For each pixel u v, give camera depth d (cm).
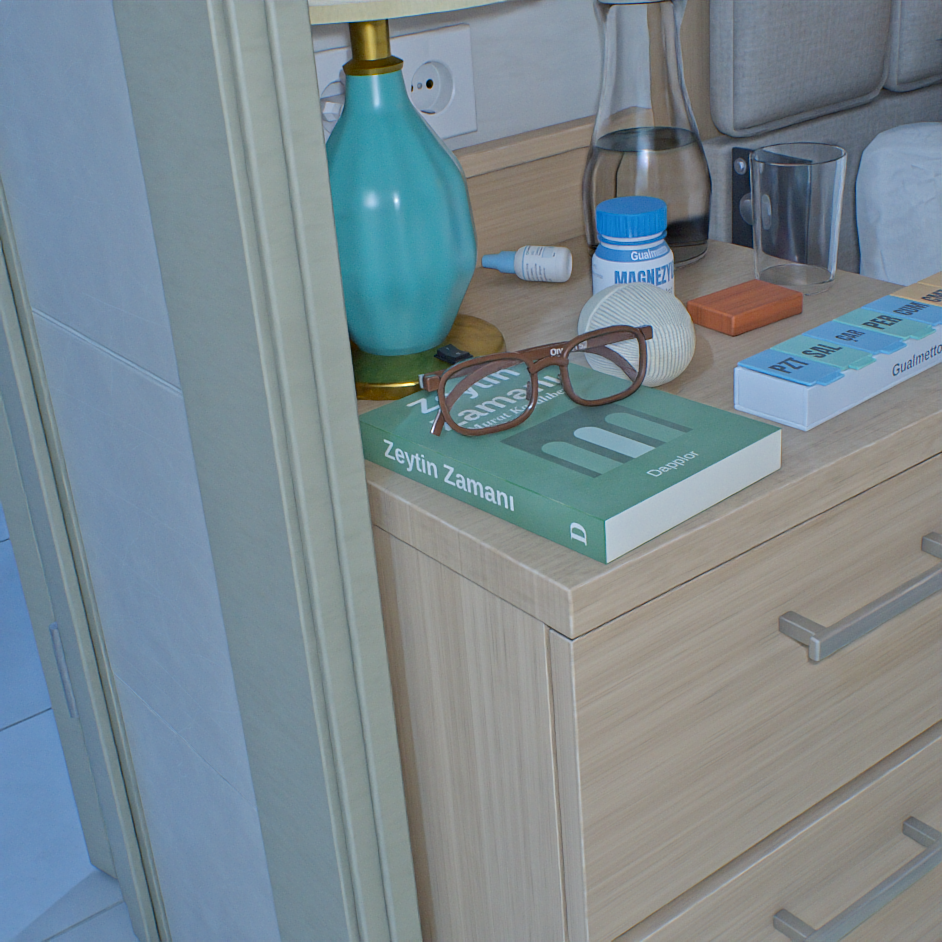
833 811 88.3
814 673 82.2
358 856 84.4
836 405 80.6
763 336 93.2
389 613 82.0
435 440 76.4
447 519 73.1
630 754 73.7
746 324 93.7
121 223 80.0
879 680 86.9
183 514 87.0
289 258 69.0
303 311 70.4
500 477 71.6
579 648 68.6
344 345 71.9
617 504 67.9
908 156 108.3
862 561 81.7
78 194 83.8
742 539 72.7
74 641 110.9
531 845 77.5
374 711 80.9
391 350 90.3
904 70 126.6
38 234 91.6
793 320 95.5
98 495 99.1
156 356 82.2
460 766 81.2
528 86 112.7
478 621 74.1
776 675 79.8
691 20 114.5
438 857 87.5
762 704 79.8
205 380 77.2
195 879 110.8
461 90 107.8
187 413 80.7
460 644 76.5
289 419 72.0
